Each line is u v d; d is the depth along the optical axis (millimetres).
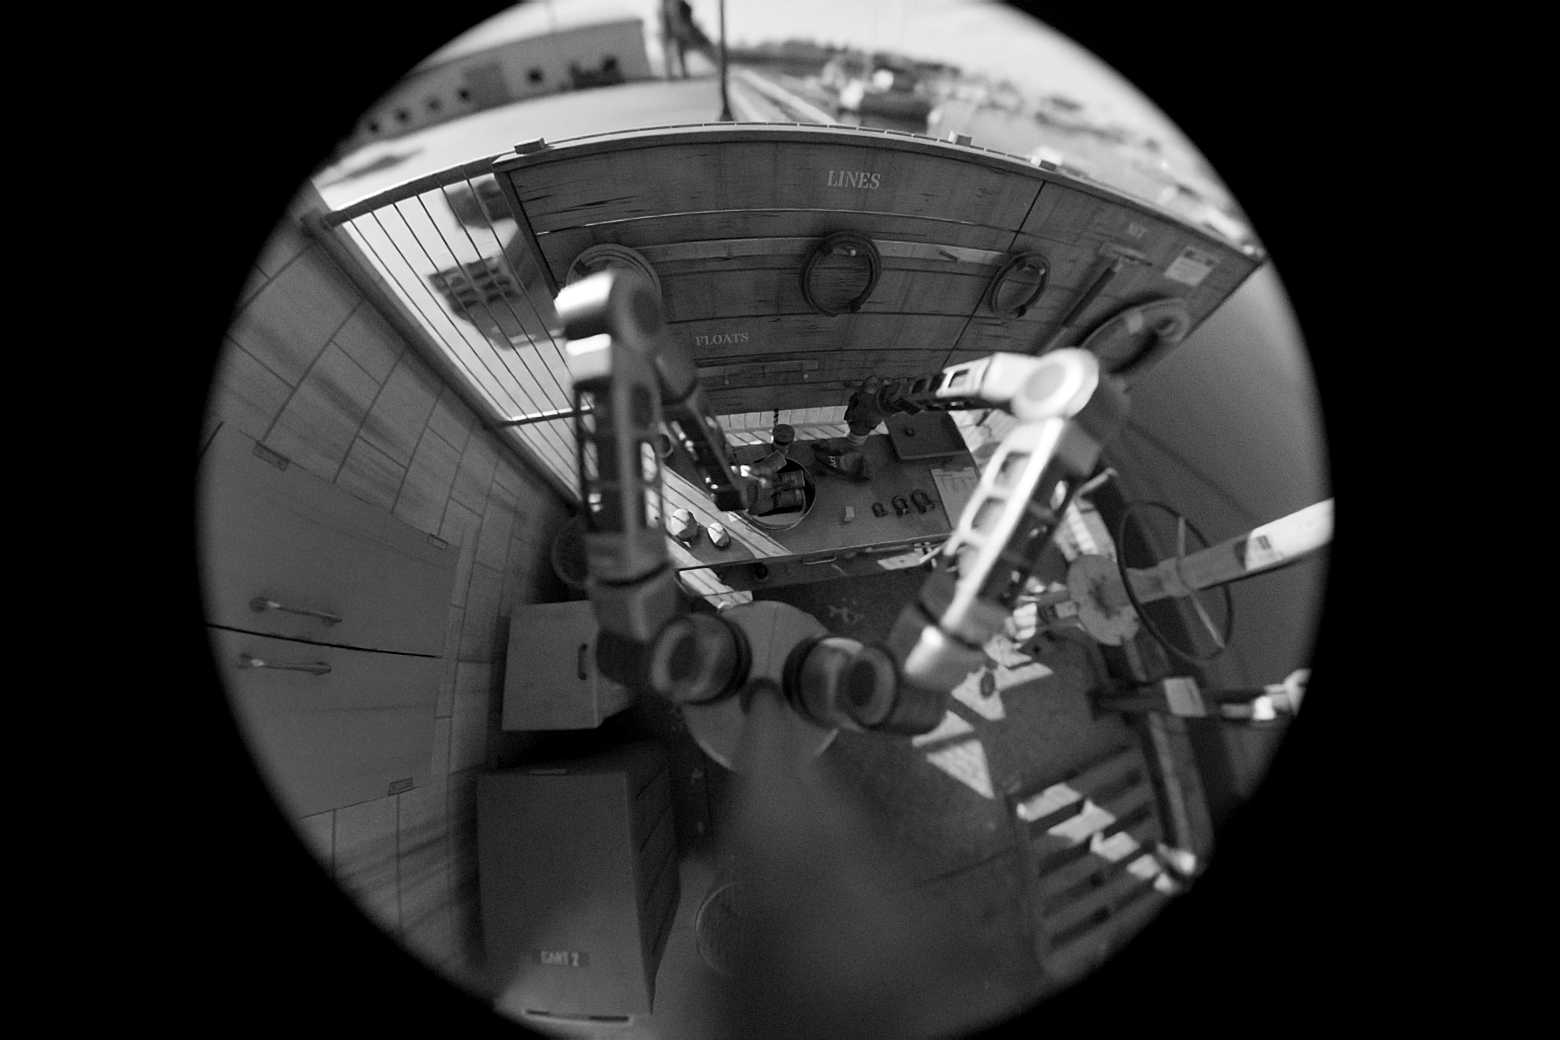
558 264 734
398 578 616
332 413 663
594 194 612
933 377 639
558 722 1126
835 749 1634
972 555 402
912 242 798
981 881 1309
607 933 713
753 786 128
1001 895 1266
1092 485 1902
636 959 684
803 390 1303
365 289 690
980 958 1120
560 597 1857
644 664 416
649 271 752
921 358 1210
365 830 547
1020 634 1863
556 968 645
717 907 1276
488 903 711
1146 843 1273
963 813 1475
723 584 1787
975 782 1544
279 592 364
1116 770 1410
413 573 659
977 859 1363
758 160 604
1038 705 1715
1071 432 327
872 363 1213
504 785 883
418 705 602
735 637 639
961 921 1221
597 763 1087
